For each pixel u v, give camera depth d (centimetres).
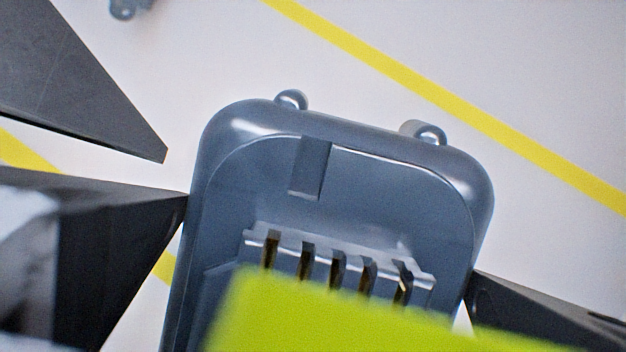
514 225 36.9
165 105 39.7
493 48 43.0
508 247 36.2
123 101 10.3
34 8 9.1
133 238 7.7
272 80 40.9
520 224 36.9
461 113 40.4
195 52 41.7
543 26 44.1
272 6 43.8
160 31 42.4
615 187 38.4
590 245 36.5
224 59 41.6
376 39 42.9
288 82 40.9
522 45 43.2
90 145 38.1
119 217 6.8
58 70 9.4
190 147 38.4
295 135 9.3
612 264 36.0
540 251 36.2
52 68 9.3
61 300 5.6
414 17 44.0
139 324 33.2
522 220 37.1
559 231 36.8
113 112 10.2
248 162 9.4
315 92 40.7
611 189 38.3
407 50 42.6
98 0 43.4
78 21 42.5
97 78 9.9
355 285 8.5
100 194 7.4
